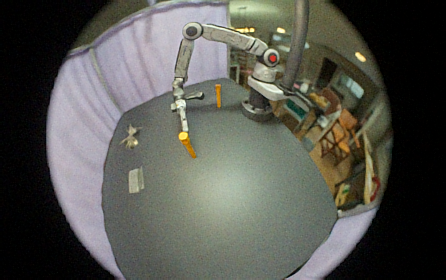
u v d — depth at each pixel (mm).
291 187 262
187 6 233
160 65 524
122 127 484
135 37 258
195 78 725
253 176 303
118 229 128
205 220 223
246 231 196
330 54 1436
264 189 273
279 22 1604
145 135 427
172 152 367
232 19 2439
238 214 232
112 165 310
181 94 333
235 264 121
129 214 192
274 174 300
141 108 598
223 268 112
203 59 633
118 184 258
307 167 296
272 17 1375
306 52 2665
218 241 180
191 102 574
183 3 201
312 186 244
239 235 190
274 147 366
